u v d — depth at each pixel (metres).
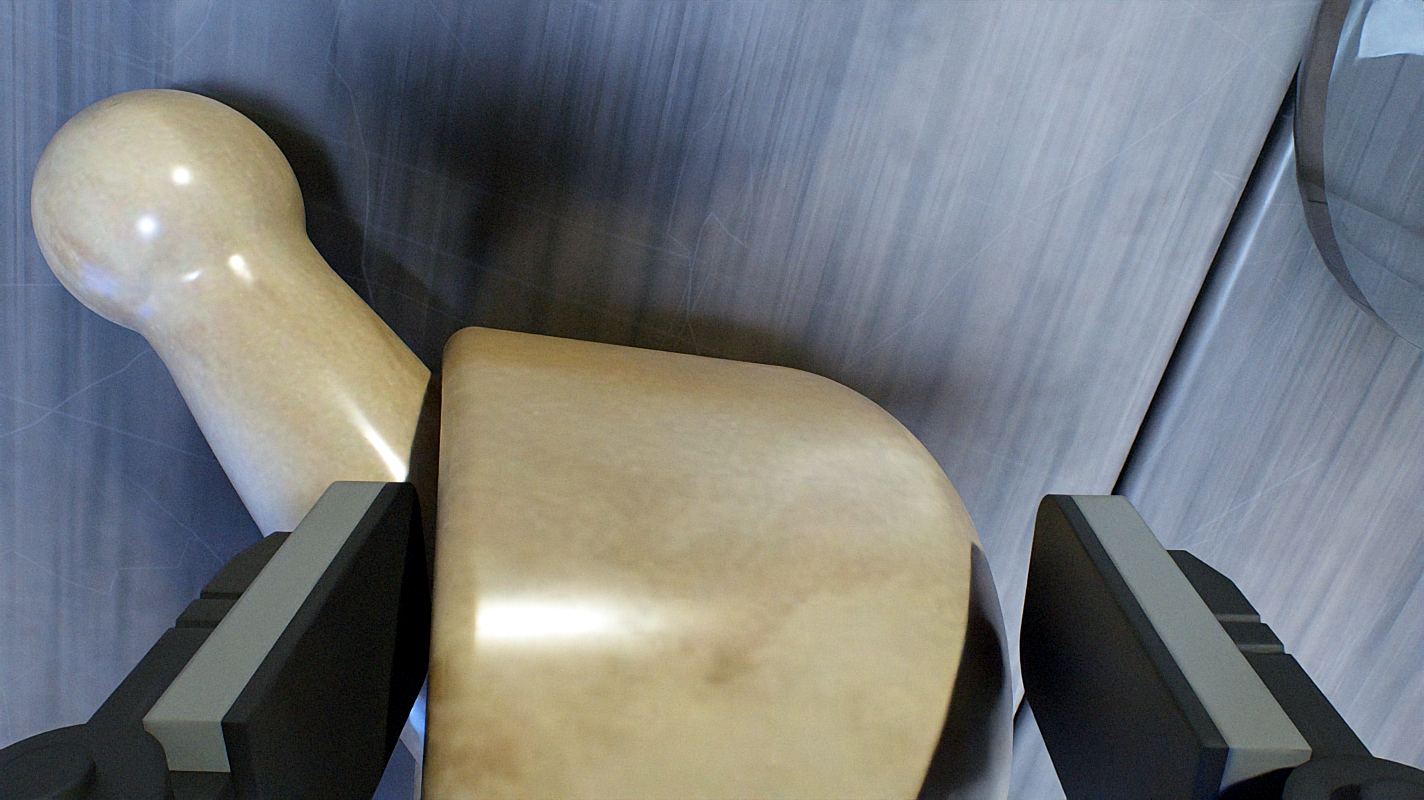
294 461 0.109
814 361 0.154
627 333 0.147
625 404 0.101
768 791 0.087
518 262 0.141
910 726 0.092
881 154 0.142
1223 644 0.075
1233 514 0.177
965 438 0.163
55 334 0.136
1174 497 0.173
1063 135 0.145
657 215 0.141
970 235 0.149
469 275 0.141
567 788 0.082
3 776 0.059
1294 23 0.144
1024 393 0.161
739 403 0.106
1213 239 0.155
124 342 0.138
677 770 0.085
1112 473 0.170
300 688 0.075
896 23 0.136
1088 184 0.149
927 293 0.152
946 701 0.094
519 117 0.134
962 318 0.154
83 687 0.158
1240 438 0.171
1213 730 0.066
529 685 0.082
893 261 0.149
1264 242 0.157
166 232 0.107
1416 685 0.200
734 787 0.086
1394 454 0.177
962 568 0.102
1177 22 0.141
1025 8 0.137
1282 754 0.065
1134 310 0.158
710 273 0.146
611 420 0.098
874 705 0.091
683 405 0.103
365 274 0.139
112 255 0.107
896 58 0.138
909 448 0.111
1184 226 0.154
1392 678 0.198
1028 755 0.192
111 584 0.151
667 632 0.087
